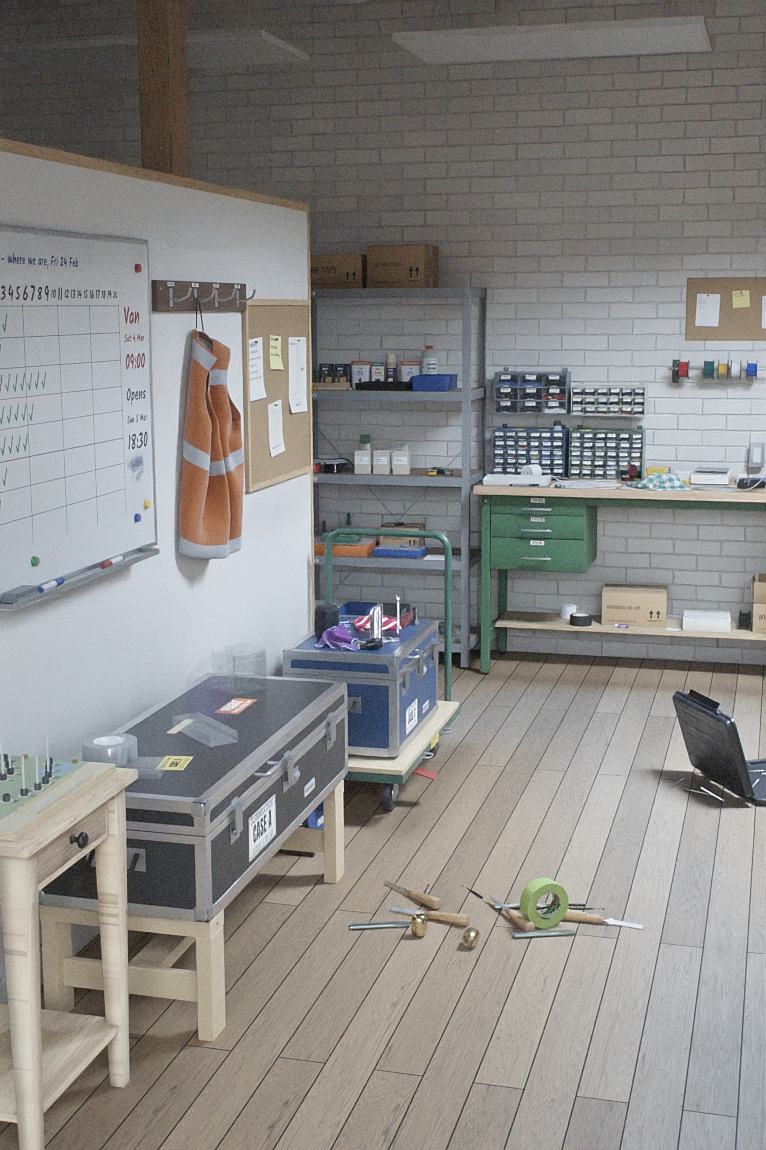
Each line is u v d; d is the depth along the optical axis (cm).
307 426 573.7
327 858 445.7
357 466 714.8
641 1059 341.1
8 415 351.1
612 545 725.2
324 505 760.1
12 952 283.0
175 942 375.7
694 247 691.5
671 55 679.8
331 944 403.6
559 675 697.4
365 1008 366.6
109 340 402.0
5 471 350.8
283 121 731.8
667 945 401.9
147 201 425.1
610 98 690.0
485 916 421.7
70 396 381.3
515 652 744.4
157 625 444.3
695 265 692.8
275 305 531.9
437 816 504.8
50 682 379.6
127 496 417.2
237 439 469.0
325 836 444.6
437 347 731.0
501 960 393.2
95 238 390.6
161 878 343.0
